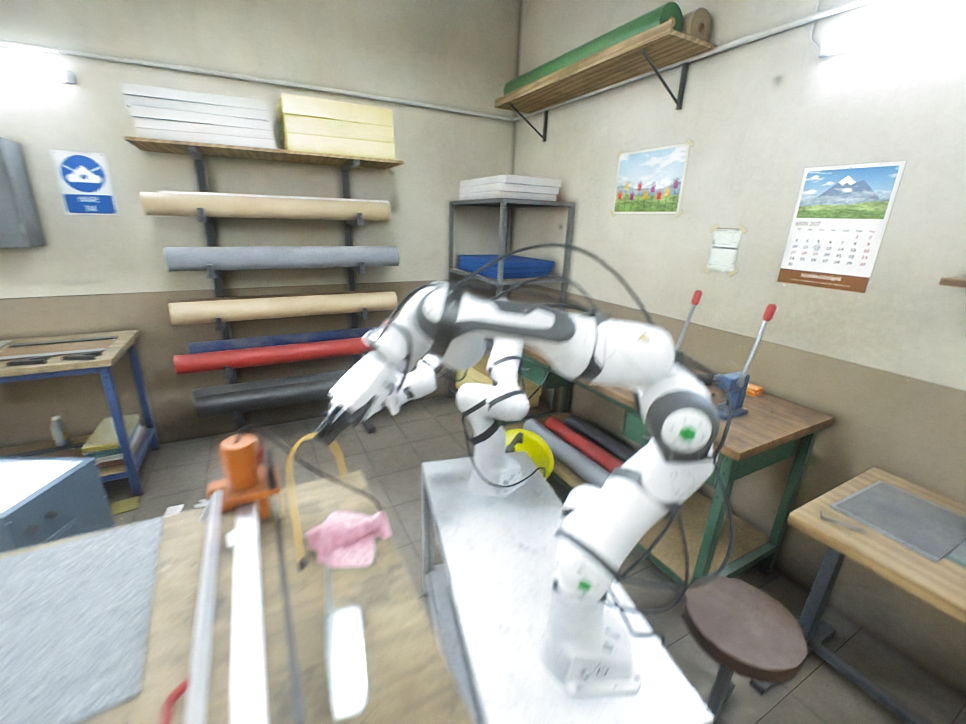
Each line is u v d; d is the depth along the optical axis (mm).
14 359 2101
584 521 766
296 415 3396
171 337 2837
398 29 2920
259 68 2628
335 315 3306
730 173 2019
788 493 1887
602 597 833
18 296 2417
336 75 2832
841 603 1814
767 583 1971
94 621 770
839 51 1572
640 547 1958
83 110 2317
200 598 732
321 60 2767
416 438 3201
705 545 1647
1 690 649
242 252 2554
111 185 2465
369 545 977
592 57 2233
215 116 2269
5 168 2082
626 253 2648
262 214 2553
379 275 3374
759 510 2093
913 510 1311
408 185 3270
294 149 2492
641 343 651
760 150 1888
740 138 1957
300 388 2972
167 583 863
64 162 2342
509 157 3591
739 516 2191
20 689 652
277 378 3120
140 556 923
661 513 726
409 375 1323
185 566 907
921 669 1583
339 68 2828
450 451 3036
